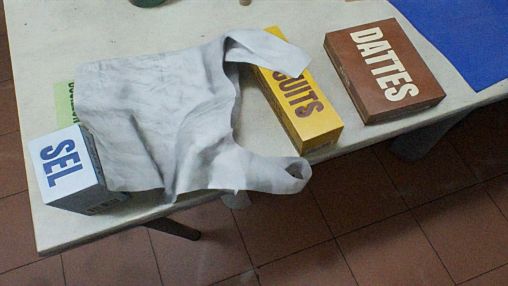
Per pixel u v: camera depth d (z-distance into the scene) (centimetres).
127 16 64.6
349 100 56.3
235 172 47.7
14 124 135.6
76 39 62.3
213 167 48.4
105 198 45.1
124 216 48.4
